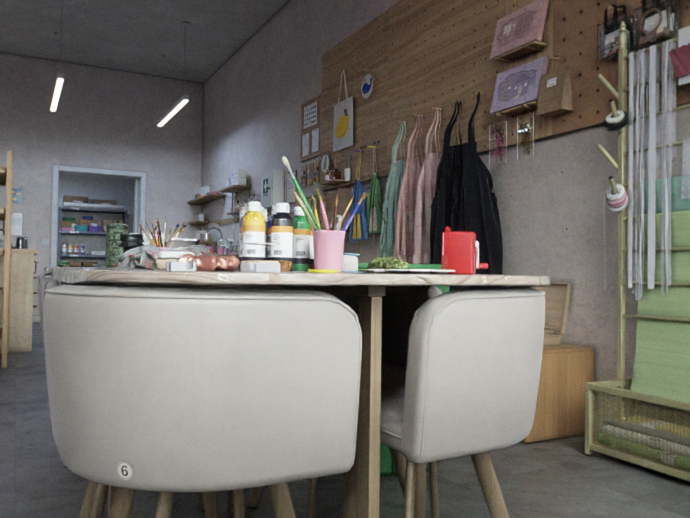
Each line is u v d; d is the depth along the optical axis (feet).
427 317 3.799
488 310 3.967
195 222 29.534
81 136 28.509
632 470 7.958
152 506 6.525
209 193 27.150
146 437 3.237
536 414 9.226
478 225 11.903
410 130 14.407
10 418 10.180
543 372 9.300
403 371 6.007
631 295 9.289
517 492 7.100
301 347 3.401
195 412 3.219
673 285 8.227
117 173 29.165
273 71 22.643
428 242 13.233
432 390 3.786
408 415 3.862
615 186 8.746
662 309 8.402
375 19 15.949
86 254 39.952
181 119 30.611
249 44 25.092
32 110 27.597
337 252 4.832
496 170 11.972
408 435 3.857
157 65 28.564
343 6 17.829
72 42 25.786
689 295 8.066
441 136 13.345
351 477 4.956
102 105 28.940
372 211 15.692
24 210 27.405
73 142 28.351
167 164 30.274
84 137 28.567
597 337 9.813
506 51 11.199
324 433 3.511
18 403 11.293
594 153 9.945
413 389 3.824
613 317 9.559
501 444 4.131
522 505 6.706
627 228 9.376
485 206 11.623
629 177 8.832
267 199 21.557
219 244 28.052
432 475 5.394
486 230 11.673
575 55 10.171
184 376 3.202
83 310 3.336
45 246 27.772
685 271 8.125
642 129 9.189
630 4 9.273
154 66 28.713
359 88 16.617
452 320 3.825
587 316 9.993
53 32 24.712
